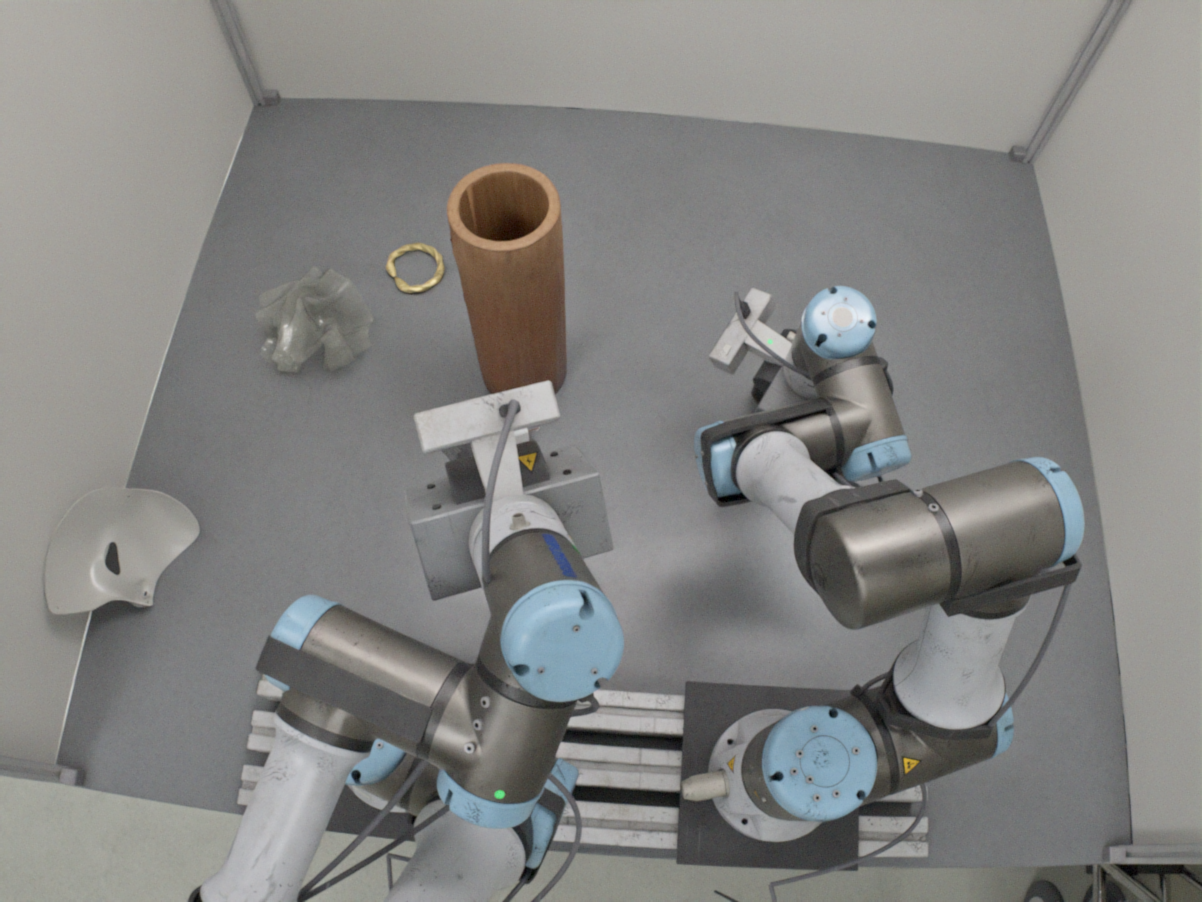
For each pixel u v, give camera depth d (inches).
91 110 33.27
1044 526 20.30
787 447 26.47
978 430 41.08
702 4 41.70
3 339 29.53
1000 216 46.61
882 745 25.93
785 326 43.23
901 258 45.16
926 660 24.79
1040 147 46.97
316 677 18.93
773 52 44.10
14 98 28.31
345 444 40.20
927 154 48.32
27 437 31.49
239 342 42.36
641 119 48.79
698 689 34.16
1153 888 55.46
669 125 48.64
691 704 33.91
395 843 22.83
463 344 42.48
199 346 42.25
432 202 46.06
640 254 44.85
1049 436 41.03
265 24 44.25
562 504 22.89
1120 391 38.31
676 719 33.91
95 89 33.31
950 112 46.48
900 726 25.83
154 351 40.94
